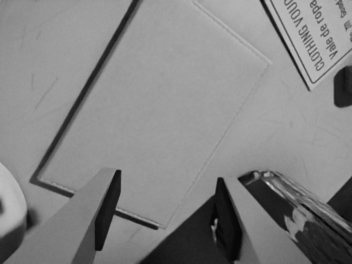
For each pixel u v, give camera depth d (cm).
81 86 17.1
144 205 19.8
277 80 21.3
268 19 19.7
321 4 20.4
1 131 16.5
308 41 20.9
